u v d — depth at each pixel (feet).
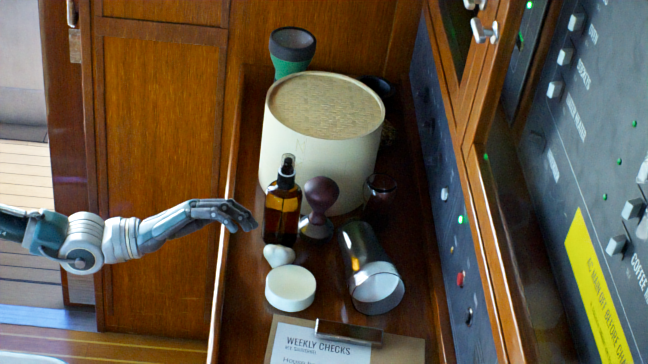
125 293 7.463
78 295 7.798
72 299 7.829
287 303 4.211
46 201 9.004
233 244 4.565
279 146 4.645
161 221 4.129
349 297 4.372
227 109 6.309
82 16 5.813
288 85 4.879
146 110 6.305
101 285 7.384
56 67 6.336
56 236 4.066
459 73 3.868
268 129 4.695
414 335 4.226
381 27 5.911
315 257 4.566
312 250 4.605
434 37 4.367
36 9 9.080
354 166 4.671
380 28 5.916
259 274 4.419
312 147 4.536
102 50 5.978
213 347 3.931
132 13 5.821
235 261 4.470
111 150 6.523
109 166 6.616
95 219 4.218
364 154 4.668
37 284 8.093
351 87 4.943
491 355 3.451
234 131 5.227
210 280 7.354
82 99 6.512
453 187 4.352
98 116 6.316
